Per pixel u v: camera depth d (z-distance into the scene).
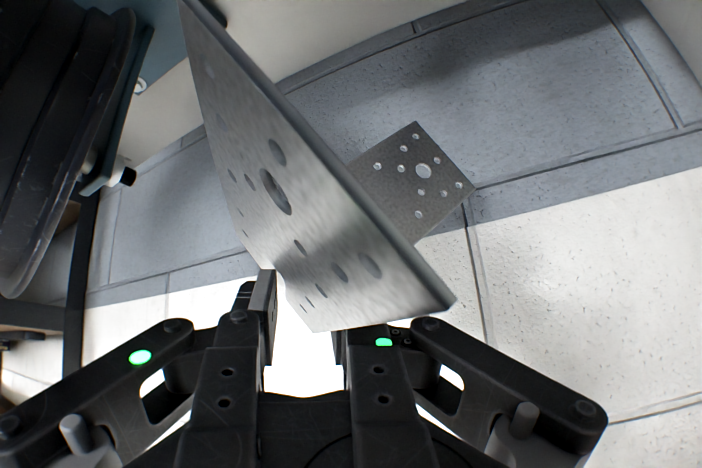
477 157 0.286
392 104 0.343
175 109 0.308
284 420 0.059
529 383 0.070
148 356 0.070
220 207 0.422
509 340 0.236
